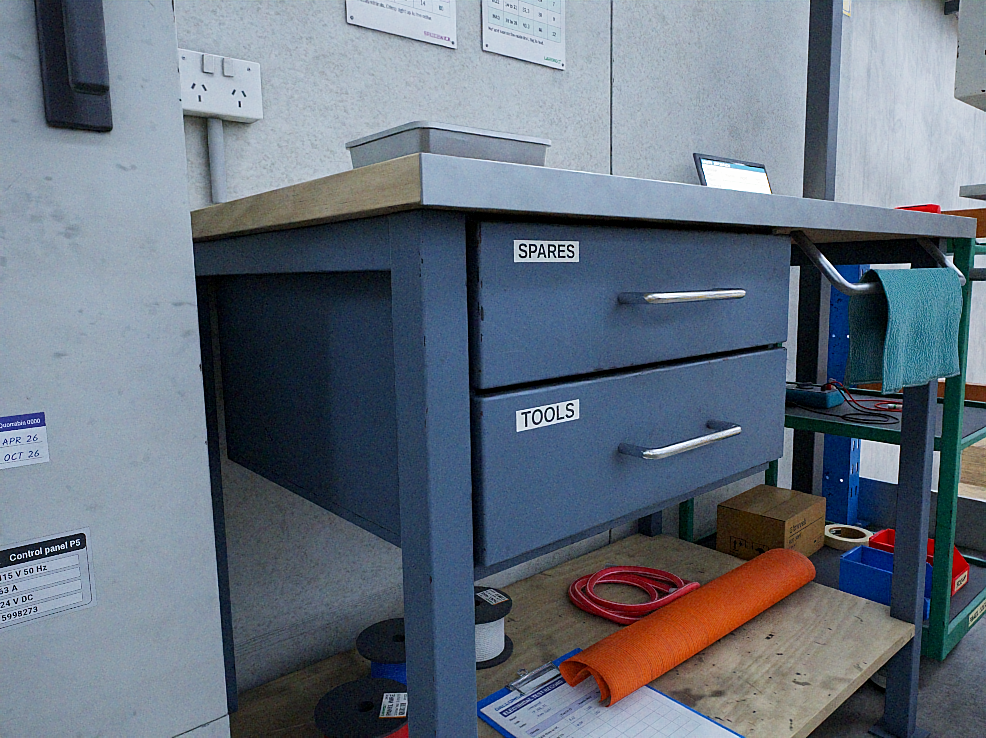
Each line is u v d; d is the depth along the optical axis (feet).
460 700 1.712
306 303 2.303
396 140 1.552
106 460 1.661
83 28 1.415
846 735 4.054
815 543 5.287
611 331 1.941
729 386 2.369
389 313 1.919
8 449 1.531
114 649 1.709
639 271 1.999
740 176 5.469
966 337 3.810
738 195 2.127
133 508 1.709
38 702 1.613
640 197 1.824
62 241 1.564
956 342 3.218
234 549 3.350
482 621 3.484
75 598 1.643
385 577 3.933
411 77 3.759
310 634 3.656
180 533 1.788
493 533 1.717
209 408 3.011
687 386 2.206
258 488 3.401
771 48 6.093
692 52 5.360
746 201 2.160
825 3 5.696
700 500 5.987
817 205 2.465
